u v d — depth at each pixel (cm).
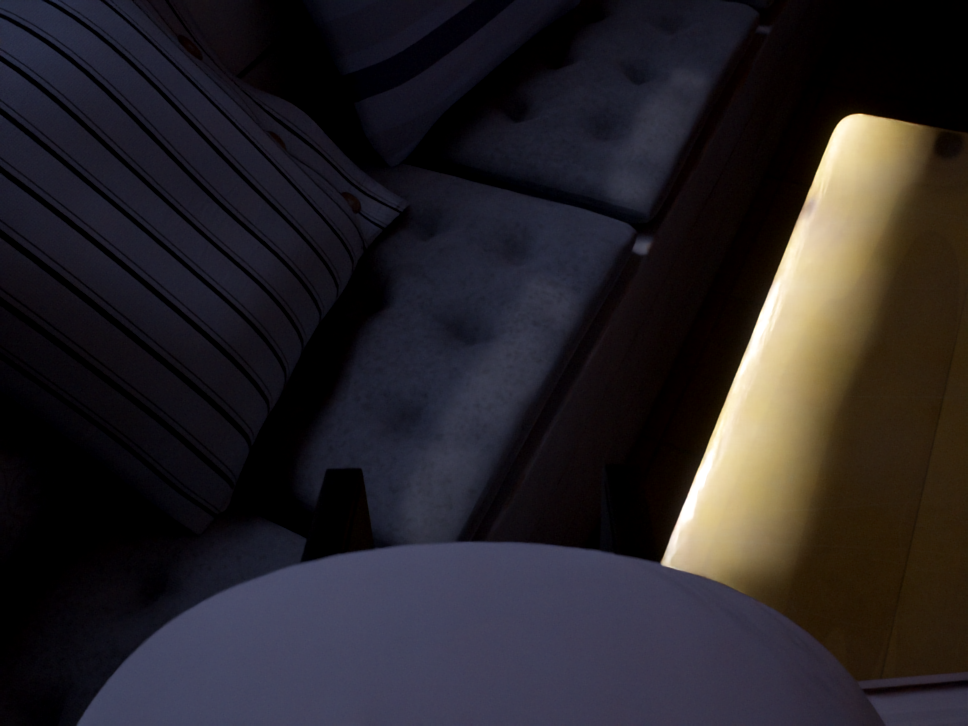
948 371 42.5
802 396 42.6
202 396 65.2
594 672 5.6
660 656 5.8
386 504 69.2
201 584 65.8
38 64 59.2
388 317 81.1
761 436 41.4
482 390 74.4
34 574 68.0
